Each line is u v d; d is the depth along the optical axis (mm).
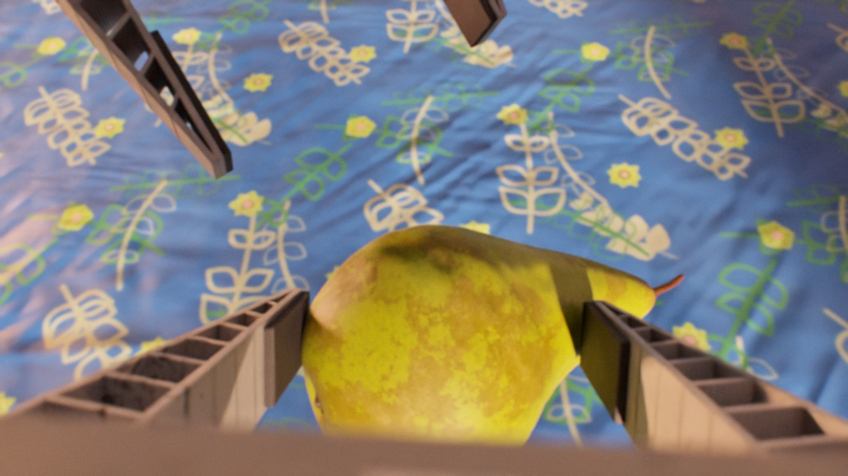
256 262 500
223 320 119
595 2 696
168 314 474
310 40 670
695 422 85
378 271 128
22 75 649
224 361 98
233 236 517
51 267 503
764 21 667
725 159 551
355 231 516
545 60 639
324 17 694
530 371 128
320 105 609
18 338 466
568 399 426
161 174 560
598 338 131
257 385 116
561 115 591
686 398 88
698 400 84
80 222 530
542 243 503
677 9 684
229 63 651
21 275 500
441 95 612
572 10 689
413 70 636
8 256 511
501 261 135
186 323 469
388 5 704
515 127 583
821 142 560
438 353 120
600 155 559
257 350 115
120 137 590
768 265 485
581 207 524
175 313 475
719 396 91
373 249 136
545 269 145
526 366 127
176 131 144
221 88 628
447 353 120
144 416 74
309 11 702
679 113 588
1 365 453
